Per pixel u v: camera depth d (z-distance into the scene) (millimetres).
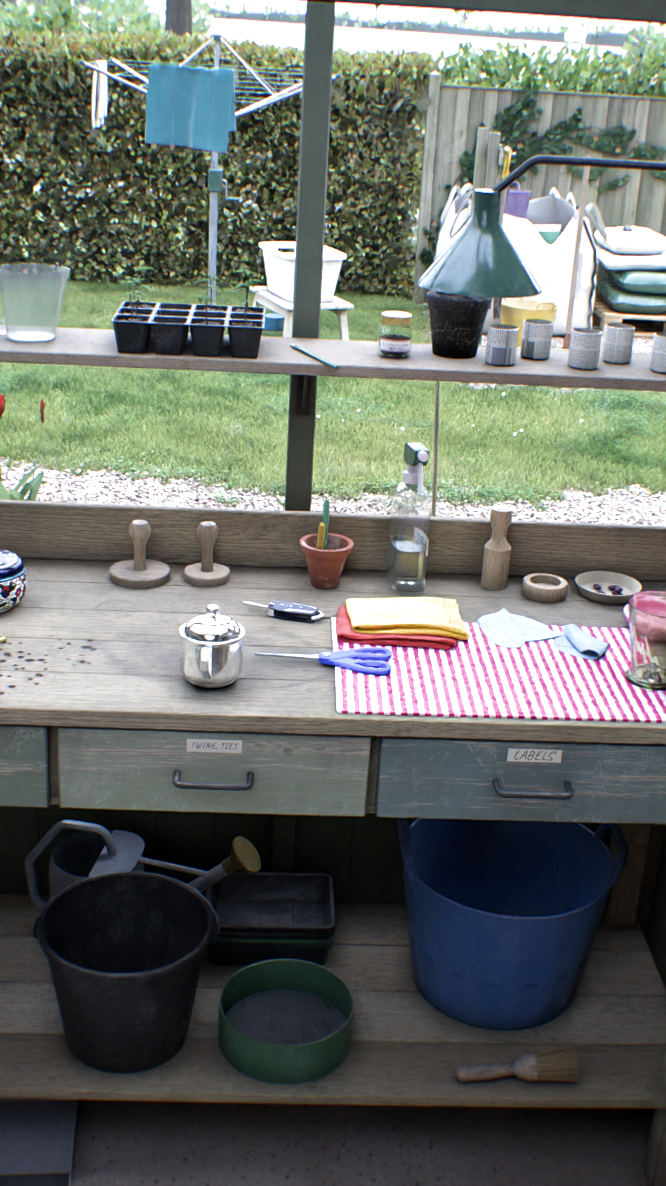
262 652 2010
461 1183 2213
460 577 2340
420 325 9019
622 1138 2325
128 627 2068
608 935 2540
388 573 2272
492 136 7863
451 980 2255
